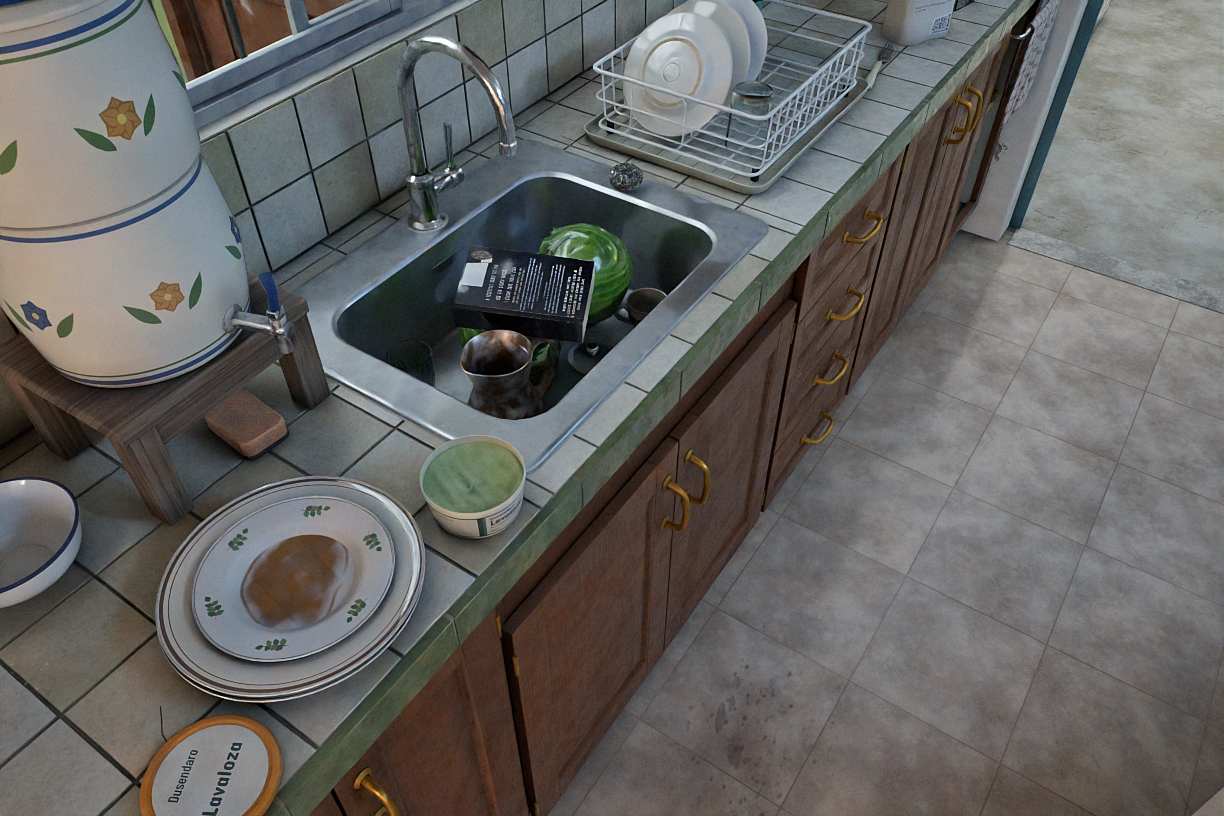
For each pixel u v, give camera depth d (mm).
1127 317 2656
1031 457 2275
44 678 871
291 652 853
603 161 1536
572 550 1205
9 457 1071
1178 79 3716
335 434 1095
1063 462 2263
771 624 1944
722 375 1441
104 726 838
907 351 2555
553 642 1260
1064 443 2307
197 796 783
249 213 1245
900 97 1693
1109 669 1867
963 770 1721
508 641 1133
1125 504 2169
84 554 973
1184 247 2898
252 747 814
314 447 1080
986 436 2326
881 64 1756
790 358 1685
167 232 846
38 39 698
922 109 1664
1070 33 2460
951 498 2184
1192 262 2842
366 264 1330
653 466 1308
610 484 1245
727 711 1806
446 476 1000
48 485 963
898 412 2387
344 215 1393
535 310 1201
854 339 2069
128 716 844
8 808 786
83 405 917
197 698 857
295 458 1068
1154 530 2114
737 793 1693
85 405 917
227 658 856
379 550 934
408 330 1392
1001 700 1820
